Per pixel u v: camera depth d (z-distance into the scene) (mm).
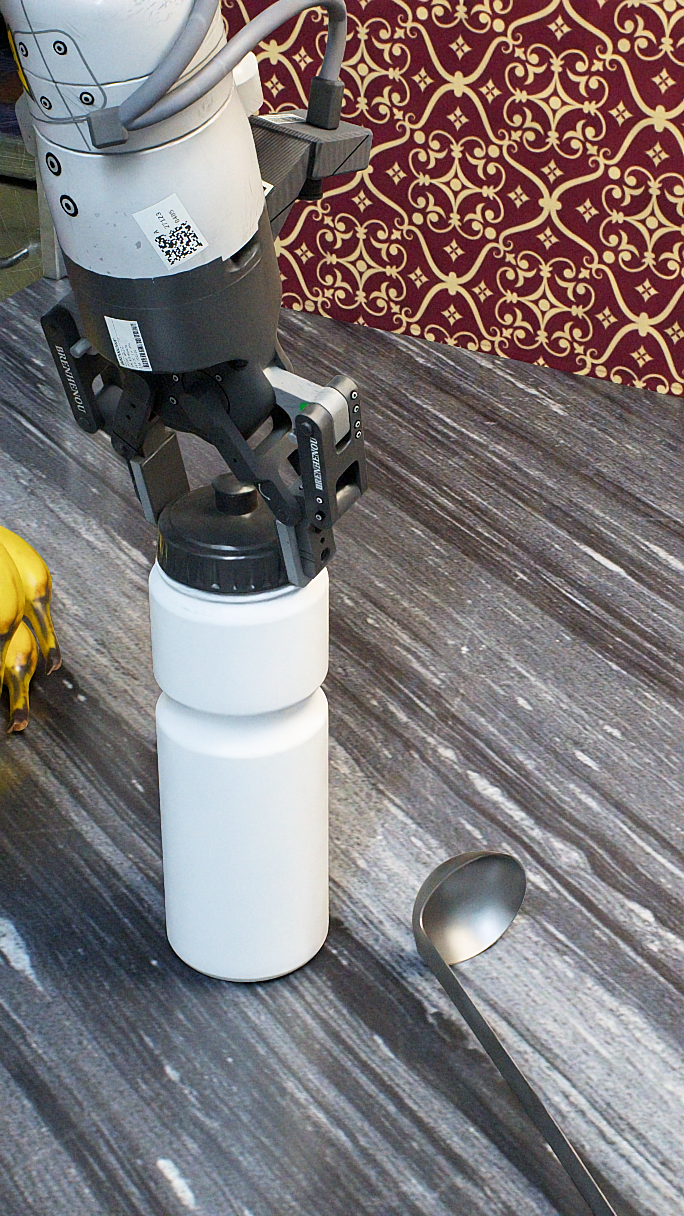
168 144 717
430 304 1544
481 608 1247
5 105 1940
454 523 1331
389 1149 887
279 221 815
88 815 1079
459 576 1277
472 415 1457
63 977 976
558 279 1485
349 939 999
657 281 1449
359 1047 938
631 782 1104
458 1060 932
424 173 1497
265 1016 955
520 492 1365
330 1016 955
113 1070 926
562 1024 951
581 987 972
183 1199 864
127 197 726
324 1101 911
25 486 1370
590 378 1506
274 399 800
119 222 733
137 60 692
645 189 1422
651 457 1406
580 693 1172
